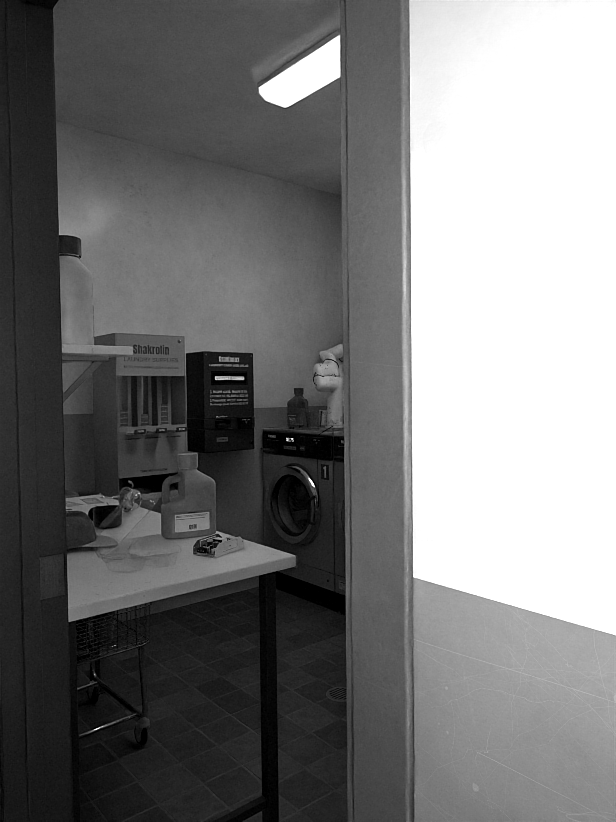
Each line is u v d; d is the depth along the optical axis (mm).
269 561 1658
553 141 299
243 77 2855
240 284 4053
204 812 1947
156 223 3666
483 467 335
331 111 3214
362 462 394
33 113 1150
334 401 3771
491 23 323
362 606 398
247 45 2591
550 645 308
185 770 2164
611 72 277
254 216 4114
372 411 386
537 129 305
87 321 1418
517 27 312
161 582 1485
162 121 3309
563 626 303
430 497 363
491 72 324
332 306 4573
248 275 4092
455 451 348
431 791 369
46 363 1173
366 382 389
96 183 3433
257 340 4147
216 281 3936
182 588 1490
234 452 4046
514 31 313
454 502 350
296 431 3872
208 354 3667
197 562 1655
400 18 359
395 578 375
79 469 3401
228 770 2163
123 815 1938
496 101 322
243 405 3832
